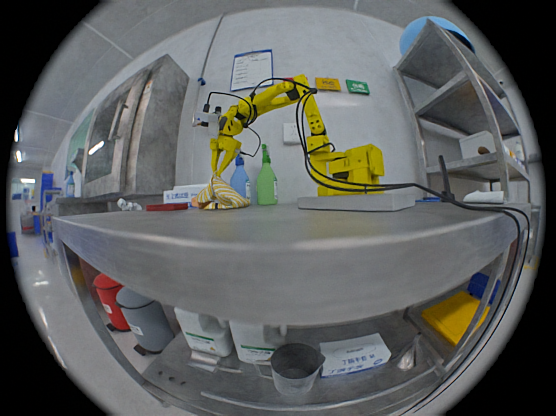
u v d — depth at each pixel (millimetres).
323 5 536
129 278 63
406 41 294
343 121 613
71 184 444
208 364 345
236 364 370
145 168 499
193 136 686
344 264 51
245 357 378
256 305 55
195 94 681
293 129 604
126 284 64
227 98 663
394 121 583
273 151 650
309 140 242
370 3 363
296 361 353
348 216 117
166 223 101
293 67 623
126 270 63
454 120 403
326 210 190
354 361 297
